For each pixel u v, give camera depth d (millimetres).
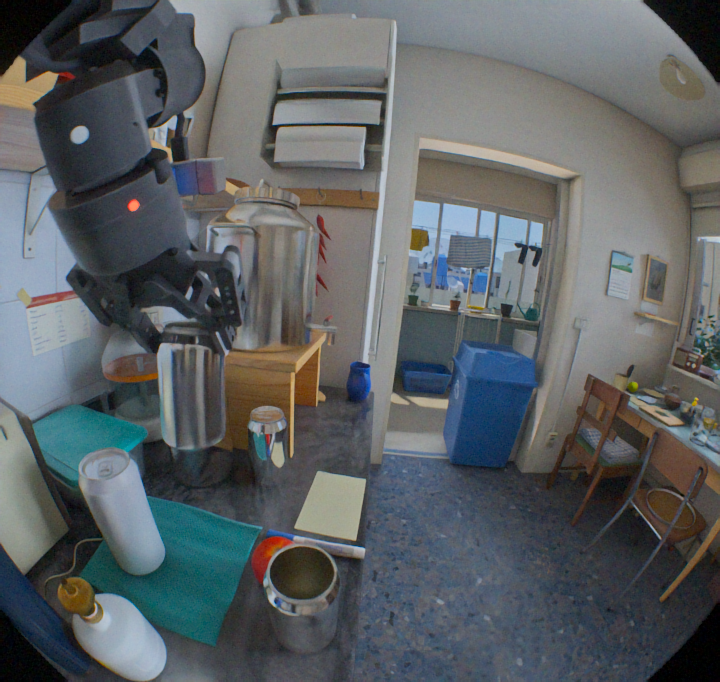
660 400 1319
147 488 365
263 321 475
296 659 179
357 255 790
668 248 1332
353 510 400
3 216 214
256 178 756
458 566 1093
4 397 257
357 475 485
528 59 1086
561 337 1577
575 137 1260
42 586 130
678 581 508
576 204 1409
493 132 1325
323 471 487
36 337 329
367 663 651
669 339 1482
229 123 715
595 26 566
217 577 254
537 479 1728
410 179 1440
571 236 1486
